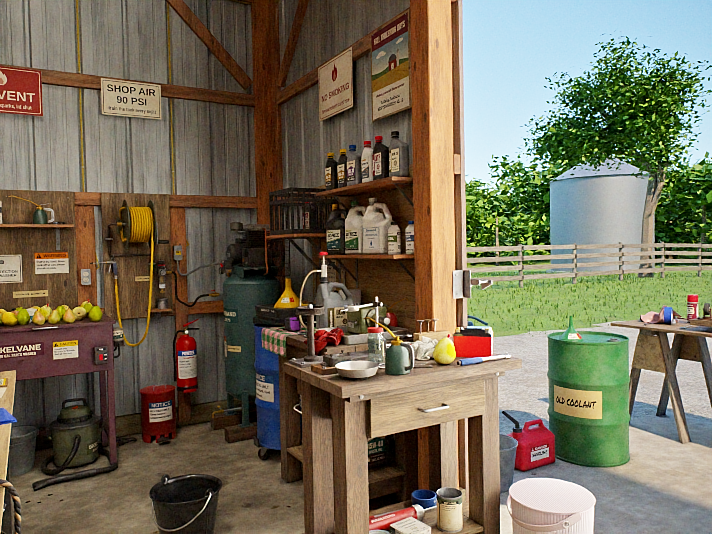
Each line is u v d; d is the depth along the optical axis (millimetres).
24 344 3218
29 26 3781
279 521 2744
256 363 3535
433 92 2595
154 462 3552
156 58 4176
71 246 3868
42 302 3788
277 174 4526
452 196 2659
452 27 2699
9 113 3689
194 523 2409
